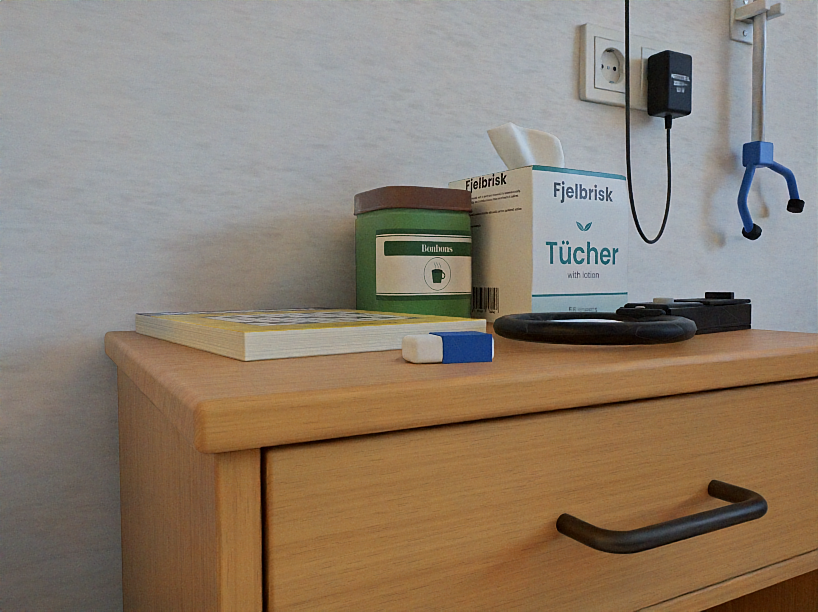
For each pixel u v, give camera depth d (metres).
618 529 0.315
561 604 0.300
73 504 0.508
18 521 0.491
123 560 0.496
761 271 0.899
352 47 0.603
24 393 0.489
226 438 0.217
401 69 0.628
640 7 0.773
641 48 0.765
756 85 0.839
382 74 0.619
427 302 0.523
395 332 0.360
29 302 0.489
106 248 0.512
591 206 0.553
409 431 0.261
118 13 0.510
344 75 0.601
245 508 0.231
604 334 0.344
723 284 0.862
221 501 0.227
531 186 0.519
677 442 0.333
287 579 0.237
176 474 0.290
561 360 0.312
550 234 0.530
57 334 0.498
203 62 0.542
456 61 0.657
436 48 0.645
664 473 0.329
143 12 0.519
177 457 0.287
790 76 0.914
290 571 0.237
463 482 0.272
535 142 0.607
